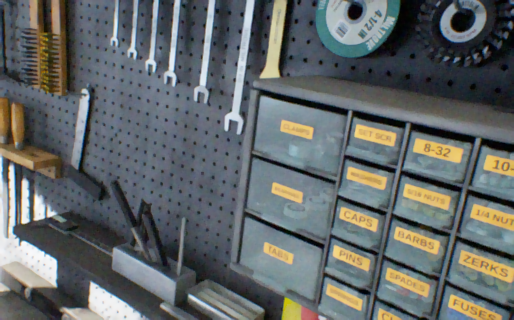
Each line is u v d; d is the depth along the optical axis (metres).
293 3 0.718
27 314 1.215
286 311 0.814
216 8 0.804
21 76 1.183
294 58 0.731
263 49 0.762
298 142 0.608
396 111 0.485
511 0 0.545
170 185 0.940
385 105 0.495
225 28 0.800
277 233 0.714
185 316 0.808
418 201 0.509
